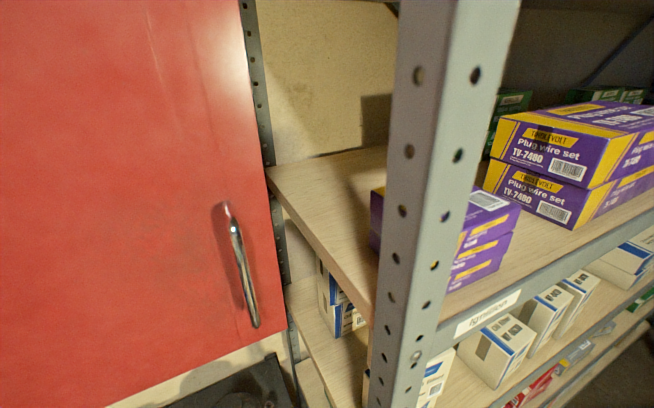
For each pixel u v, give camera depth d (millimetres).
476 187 287
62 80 173
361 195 451
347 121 638
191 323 297
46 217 199
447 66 118
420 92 135
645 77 1212
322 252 347
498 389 503
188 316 291
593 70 1005
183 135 216
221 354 337
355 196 448
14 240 197
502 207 250
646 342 1471
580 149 318
